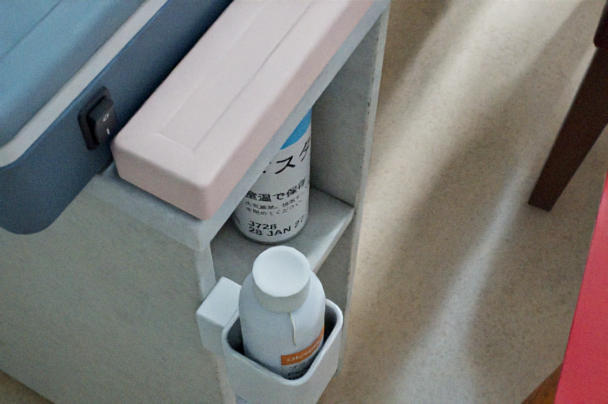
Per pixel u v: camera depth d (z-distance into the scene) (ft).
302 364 1.506
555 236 4.043
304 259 1.353
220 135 1.275
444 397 3.622
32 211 1.219
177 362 2.000
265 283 1.330
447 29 4.722
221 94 1.322
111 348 2.237
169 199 1.301
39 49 1.106
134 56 1.265
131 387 2.471
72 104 1.181
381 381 3.654
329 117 2.146
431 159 4.263
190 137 1.278
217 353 1.688
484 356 3.721
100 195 1.409
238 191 1.394
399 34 4.696
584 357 1.222
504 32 4.718
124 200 1.371
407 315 3.817
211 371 1.907
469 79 4.538
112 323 2.040
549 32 4.724
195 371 1.977
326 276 2.855
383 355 3.716
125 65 1.254
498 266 3.954
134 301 1.810
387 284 3.896
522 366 3.700
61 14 1.138
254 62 1.357
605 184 1.367
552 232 4.055
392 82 4.518
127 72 1.268
